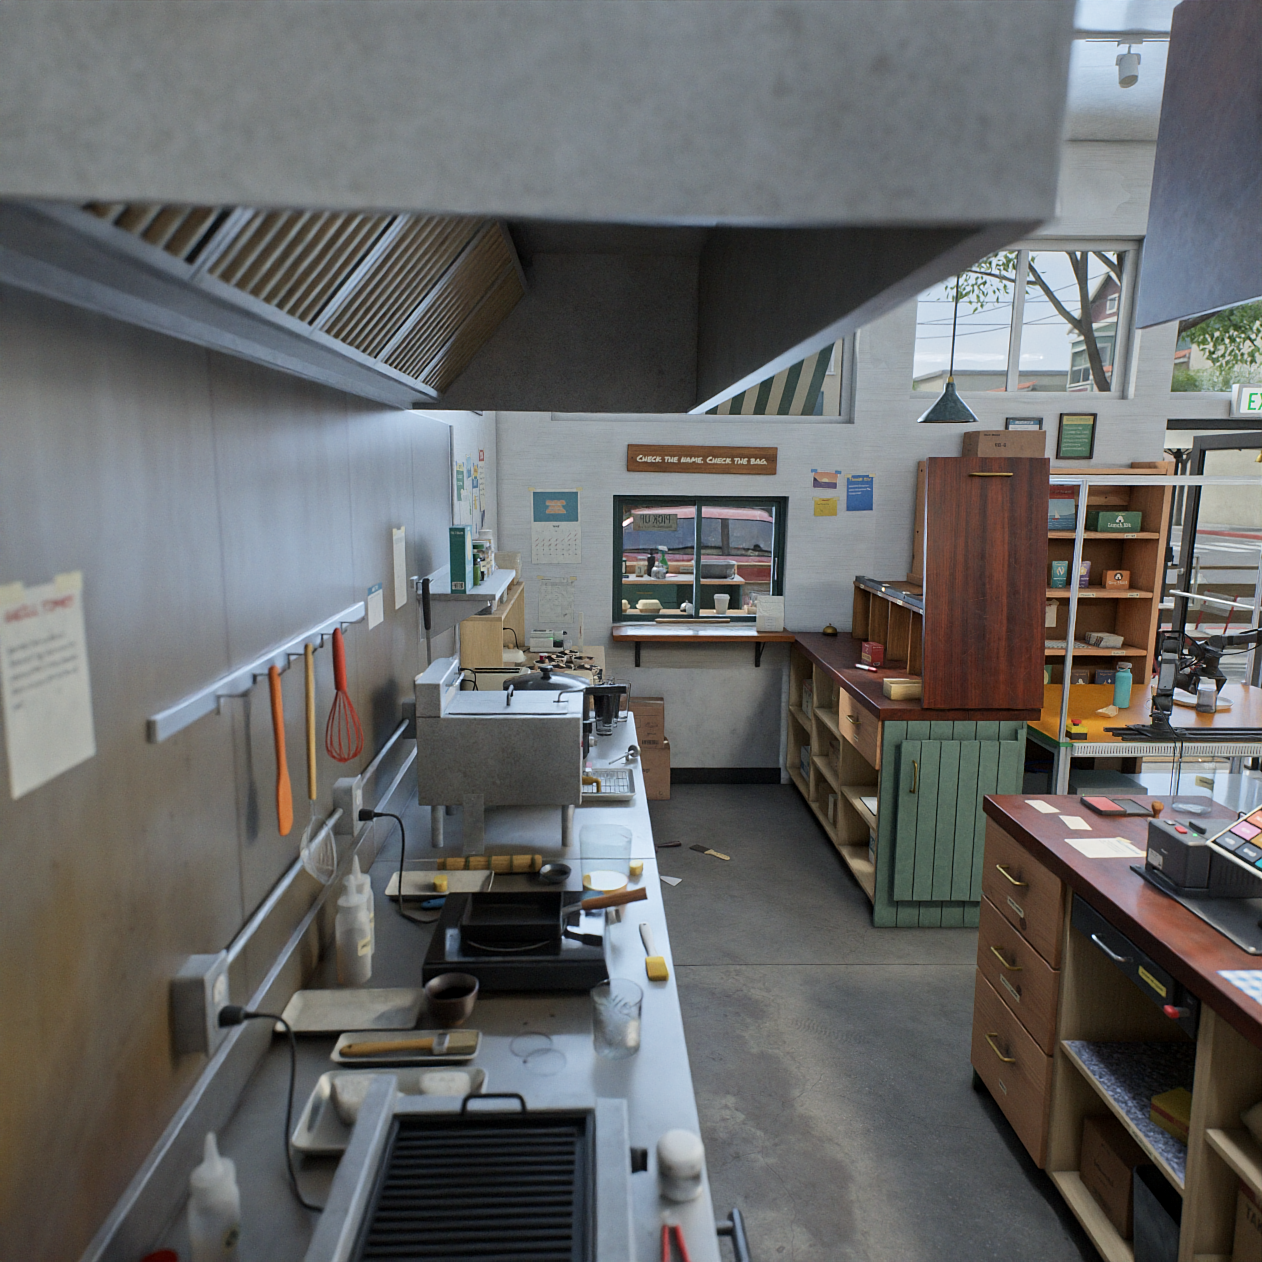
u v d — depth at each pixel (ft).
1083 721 14.138
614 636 16.676
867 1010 10.659
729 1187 8.045
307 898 5.823
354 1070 4.724
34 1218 3.060
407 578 8.853
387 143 2.016
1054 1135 7.772
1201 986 5.781
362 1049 4.911
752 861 14.630
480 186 2.037
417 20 1.980
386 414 7.951
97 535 3.360
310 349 4.999
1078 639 17.986
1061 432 17.307
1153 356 17.196
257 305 4.023
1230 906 6.642
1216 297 6.358
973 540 11.897
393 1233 3.389
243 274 3.775
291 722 5.485
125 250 2.951
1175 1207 6.874
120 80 1.979
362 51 1.986
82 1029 3.302
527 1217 3.458
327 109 2.002
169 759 3.925
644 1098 4.651
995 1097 8.703
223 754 4.491
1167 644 13.550
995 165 2.071
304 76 1.990
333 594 6.344
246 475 4.768
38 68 1.971
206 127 1.999
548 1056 4.970
